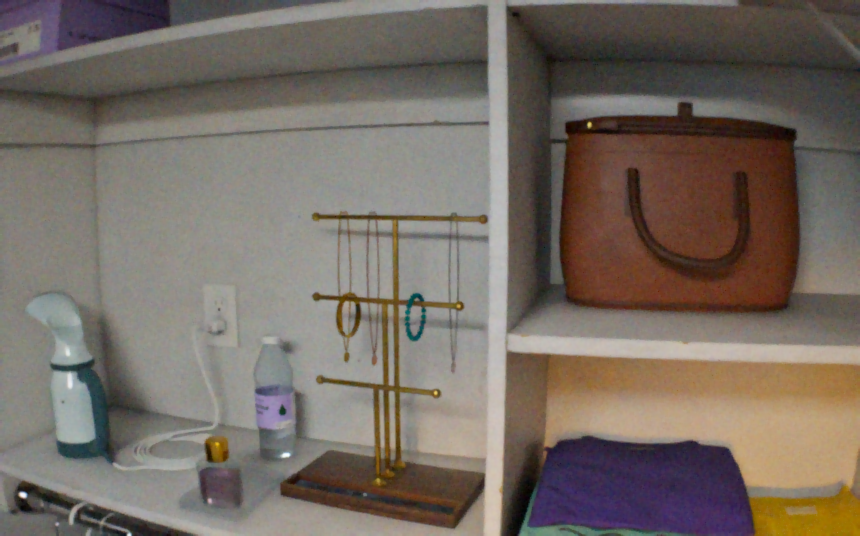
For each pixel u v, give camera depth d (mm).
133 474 978
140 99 1180
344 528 850
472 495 916
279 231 1146
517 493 819
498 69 660
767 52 790
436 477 969
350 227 1108
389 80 1041
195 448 1103
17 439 1053
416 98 1032
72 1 837
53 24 822
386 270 1099
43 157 1110
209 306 1200
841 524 759
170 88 1159
